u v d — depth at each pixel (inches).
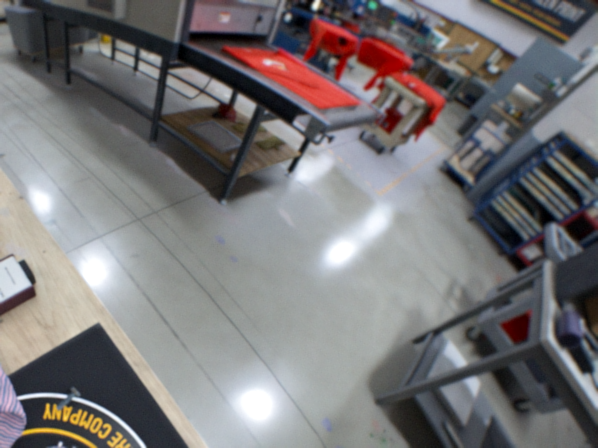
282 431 49.26
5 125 84.21
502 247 82.80
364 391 52.63
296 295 61.16
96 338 16.74
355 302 61.63
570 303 21.36
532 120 80.03
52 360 16.14
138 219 67.29
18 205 20.71
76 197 69.63
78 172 73.73
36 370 15.88
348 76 149.62
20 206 20.67
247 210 71.06
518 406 49.91
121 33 57.72
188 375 52.99
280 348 55.81
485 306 38.69
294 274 63.52
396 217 78.19
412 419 50.14
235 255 64.51
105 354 16.40
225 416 50.22
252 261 64.14
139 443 14.58
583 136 45.37
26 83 99.30
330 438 48.71
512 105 89.42
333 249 68.10
